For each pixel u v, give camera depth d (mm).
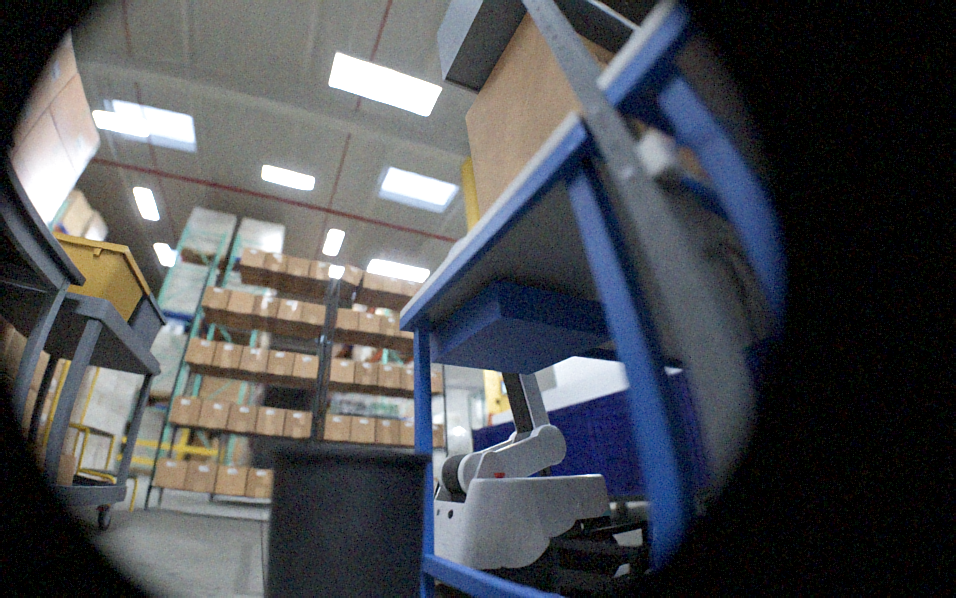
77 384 1019
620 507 2878
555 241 878
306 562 510
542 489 1093
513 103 1092
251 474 2593
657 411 392
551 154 636
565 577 763
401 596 514
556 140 628
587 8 1208
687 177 654
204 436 8562
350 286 3783
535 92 979
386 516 555
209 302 3138
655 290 1079
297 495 568
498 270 1005
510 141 1074
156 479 2362
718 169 364
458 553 993
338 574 496
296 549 525
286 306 3366
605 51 1040
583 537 878
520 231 849
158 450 2453
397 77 3786
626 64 484
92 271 1220
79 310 1099
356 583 493
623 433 2343
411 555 559
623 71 488
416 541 581
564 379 4131
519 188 721
